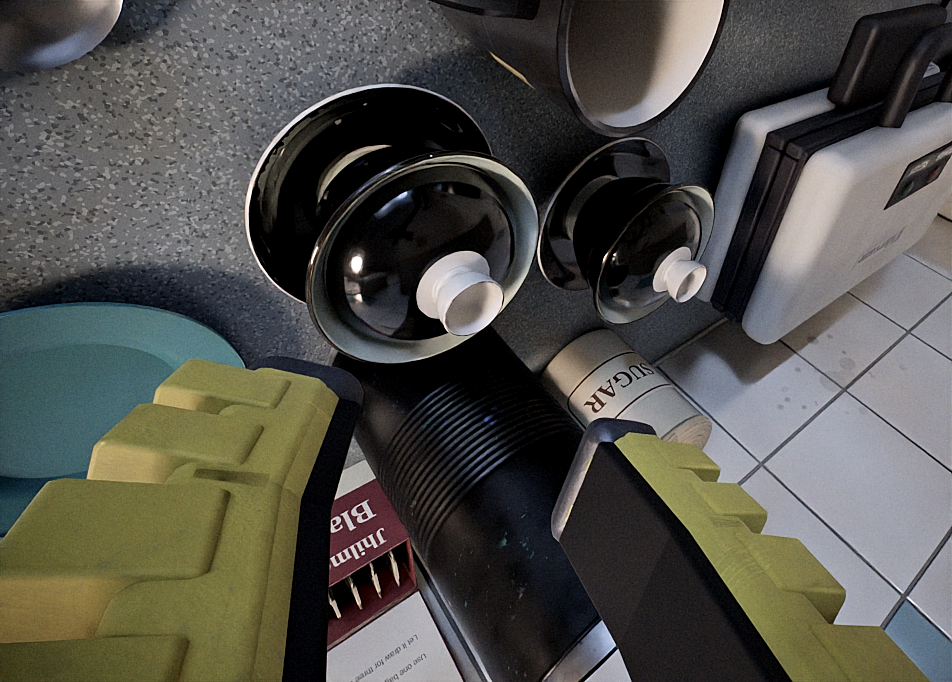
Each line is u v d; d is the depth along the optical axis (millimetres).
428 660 368
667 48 227
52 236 192
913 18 415
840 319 693
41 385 214
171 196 209
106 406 235
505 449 245
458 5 157
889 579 465
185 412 51
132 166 195
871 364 646
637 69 233
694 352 632
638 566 71
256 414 56
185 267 227
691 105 385
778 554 67
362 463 375
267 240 223
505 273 237
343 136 227
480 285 218
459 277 202
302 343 288
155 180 202
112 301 217
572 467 90
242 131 212
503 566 218
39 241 191
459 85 260
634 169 367
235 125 209
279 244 231
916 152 415
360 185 190
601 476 82
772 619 57
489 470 239
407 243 194
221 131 207
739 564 63
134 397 241
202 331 236
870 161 373
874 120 428
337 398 67
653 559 69
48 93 171
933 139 427
